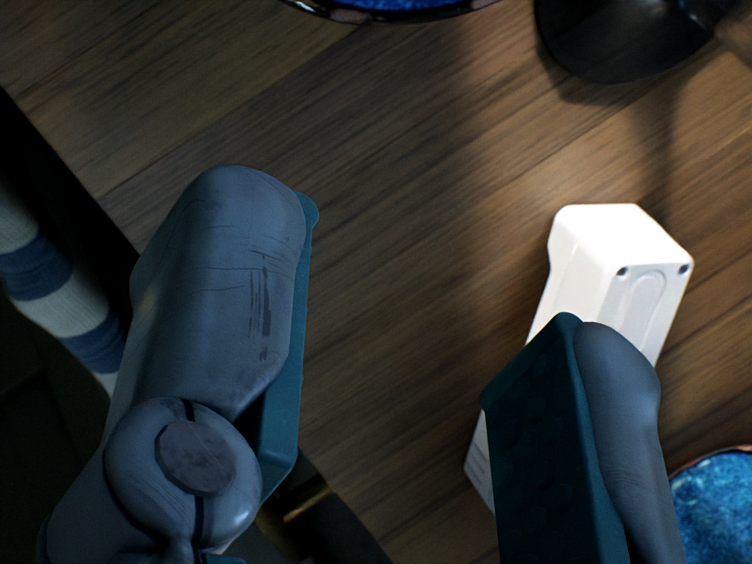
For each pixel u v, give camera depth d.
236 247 0.134
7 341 1.418
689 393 0.577
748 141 0.503
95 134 0.395
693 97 0.479
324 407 0.497
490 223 0.476
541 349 0.156
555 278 0.485
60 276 0.543
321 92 0.417
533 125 0.458
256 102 0.410
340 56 0.412
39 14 0.367
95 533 0.113
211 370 0.123
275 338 0.128
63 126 0.389
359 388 0.498
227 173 0.140
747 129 0.499
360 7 0.269
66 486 1.291
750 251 0.539
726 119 0.491
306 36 0.403
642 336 0.484
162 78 0.393
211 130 0.409
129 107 0.394
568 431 0.146
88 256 0.618
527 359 0.157
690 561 0.578
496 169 0.462
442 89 0.434
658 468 0.147
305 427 0.499
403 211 0.457
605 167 0.482
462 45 0.427
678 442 0.595
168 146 0.407
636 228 0.480
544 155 0.467
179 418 0.116
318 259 0.455
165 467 0.112
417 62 0.424
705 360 0.569
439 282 0.483
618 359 0.153
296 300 0.134
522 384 0.156
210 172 0.139
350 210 0.448
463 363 0.512
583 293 0.472
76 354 0.578
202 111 0.404
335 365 0.486
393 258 0.468
